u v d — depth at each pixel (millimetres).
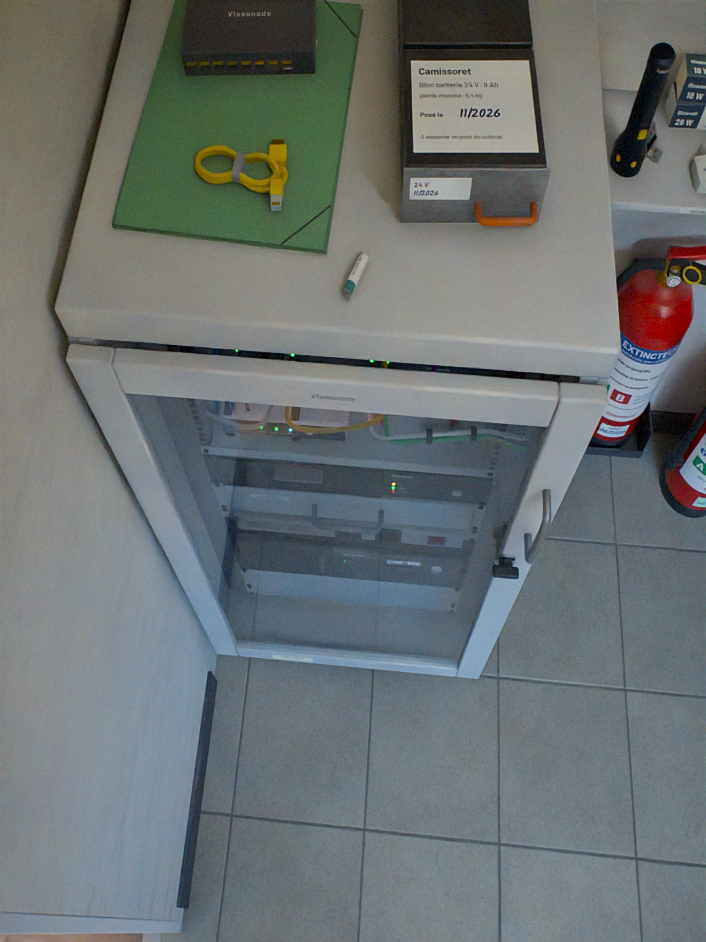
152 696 1315
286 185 851
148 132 882
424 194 803
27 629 830
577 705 1781
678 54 1199
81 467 954
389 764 1737
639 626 1848
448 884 1645
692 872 1648
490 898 1634
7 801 806
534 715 1773
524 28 854
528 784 1718
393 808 1703
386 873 1654
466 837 1679
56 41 823
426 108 810
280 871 1658
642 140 1135
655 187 1178
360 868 1659
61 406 886
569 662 1818
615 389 1617
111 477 1060
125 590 1145
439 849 1671
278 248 826
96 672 1044
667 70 1045
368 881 1649
